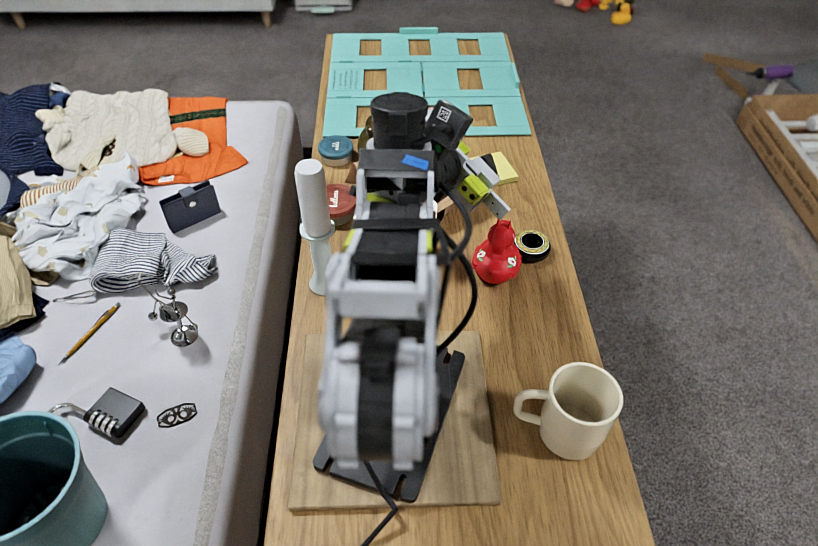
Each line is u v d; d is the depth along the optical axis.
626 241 2.041
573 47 2.925
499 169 1.094
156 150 1.353
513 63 1.324
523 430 0.761
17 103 1.435
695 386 1.666
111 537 0.821
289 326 1.784
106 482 0.872
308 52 2.858
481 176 0.773
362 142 1.100
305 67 2.767
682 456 1.528
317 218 0.796
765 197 2.202
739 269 1.962
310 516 0.687
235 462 0.919
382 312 0.402
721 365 1.713
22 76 2.683
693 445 1.549
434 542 0.670
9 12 3.088
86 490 0.769
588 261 1.976
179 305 1.004
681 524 1.415
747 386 1.668
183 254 1.158
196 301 1.097
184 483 0.872
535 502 0.701
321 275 0.885
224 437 0.929
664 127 2.488
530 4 3.230
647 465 1.511
